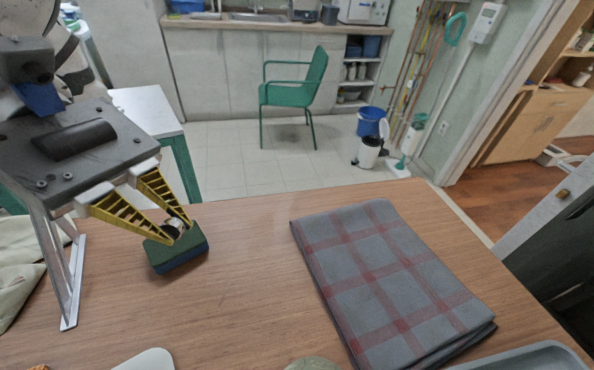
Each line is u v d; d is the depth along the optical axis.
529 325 0.408
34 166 0.213
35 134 0.228
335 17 2.235
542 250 0.701
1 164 0.202
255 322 0.381
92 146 0.246
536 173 2.342
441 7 1.861
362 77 2.821
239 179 1.966
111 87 2.566
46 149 0.216
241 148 2.285
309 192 0.606
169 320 0.374
